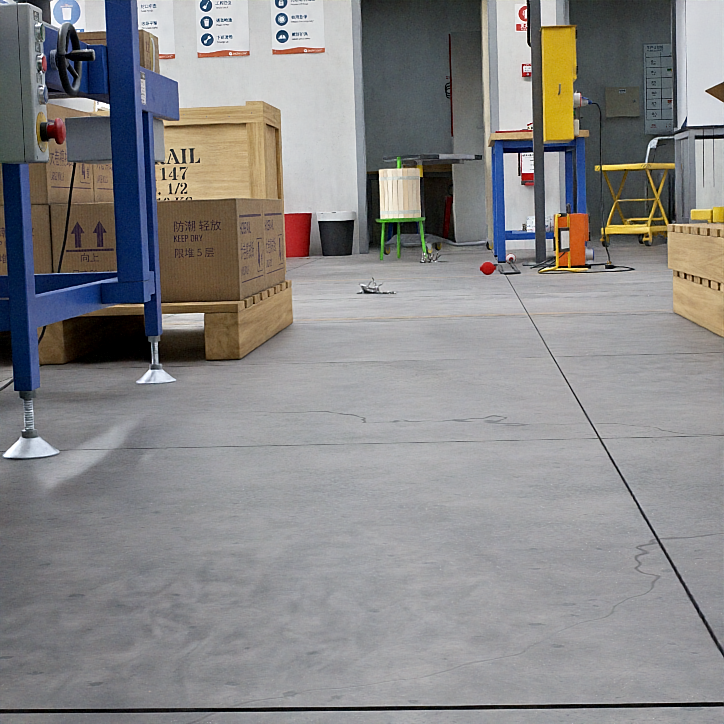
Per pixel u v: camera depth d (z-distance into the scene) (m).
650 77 15.391
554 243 7.969
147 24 12.103
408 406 2.867
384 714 1.133
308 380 3.354
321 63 12.051
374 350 4.001
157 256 3.399
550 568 1.567
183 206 3.930
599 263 8.717
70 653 1.317
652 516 1.806
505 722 1.107
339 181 12.138
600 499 1.919
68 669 1.271
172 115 3.616
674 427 2.497
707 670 1.212
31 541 1.779
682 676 1.199
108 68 2.829
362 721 1.119
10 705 1.181
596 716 1.113
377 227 15.748
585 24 15.397
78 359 4.020
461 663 1.253
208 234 3.933
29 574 1.614
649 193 15.530
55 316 2.553
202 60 12.110
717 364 3.405
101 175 4.538
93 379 3.518
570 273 7.832
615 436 2.423
